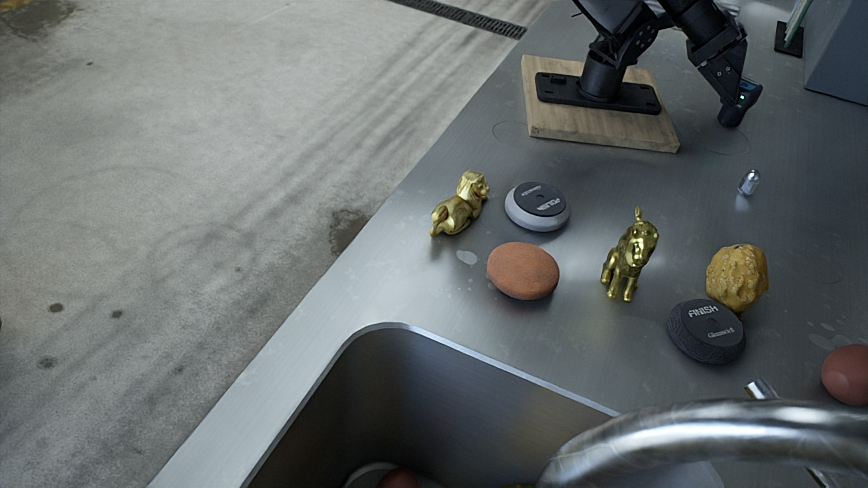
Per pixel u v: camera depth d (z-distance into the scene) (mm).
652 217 858
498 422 711
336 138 2462
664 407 255
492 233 802
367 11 3271
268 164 2305
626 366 675
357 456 812
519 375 657
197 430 573
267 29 3023
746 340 719
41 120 2348
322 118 2548
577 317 717
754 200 910
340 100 2654
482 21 3333
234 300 1847
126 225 2014
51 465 1453
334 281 717
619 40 938
